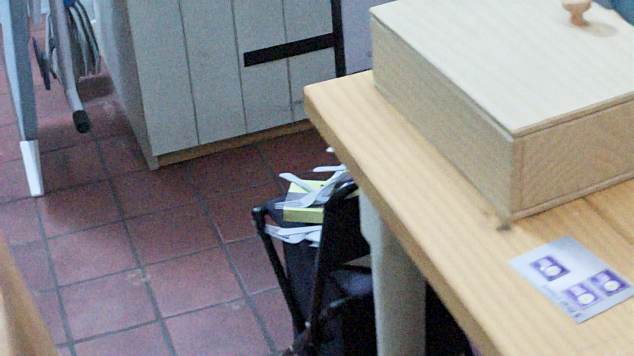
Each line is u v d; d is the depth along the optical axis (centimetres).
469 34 91.2
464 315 73.9
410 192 85.5
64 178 223.7
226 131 223.9
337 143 95.1
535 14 93.6
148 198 215.2
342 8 222.9
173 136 220.1
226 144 228.2
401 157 90.2
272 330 177.6
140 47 210.0
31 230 207.9
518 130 77.4
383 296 106.0
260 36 218.0
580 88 81.7
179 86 216.2
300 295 151.1
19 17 194.7
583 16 92.6
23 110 202.0
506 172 79.6
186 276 192.2
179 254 198.2
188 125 220.3
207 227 205.3
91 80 262.2
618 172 83.3
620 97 80.3
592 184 82.7
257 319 180.7
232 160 225.8
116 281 192.1
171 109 217.6
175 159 225.4
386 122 95.4
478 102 81.5
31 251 201.7
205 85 218.1
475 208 82.9
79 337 178.8
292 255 149.8
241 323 179.8
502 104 80.6
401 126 94.6
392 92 96.9
